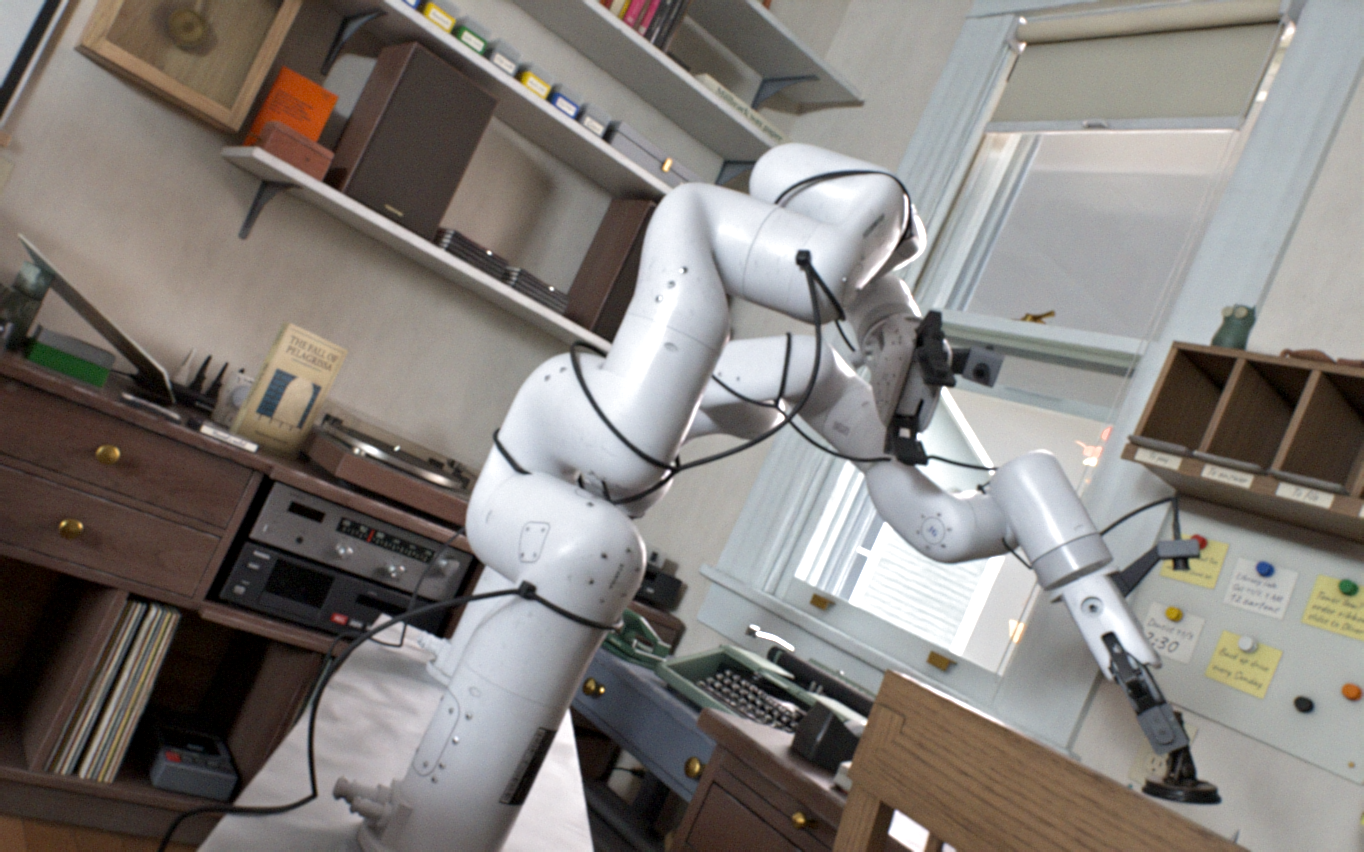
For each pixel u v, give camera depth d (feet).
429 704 4.373
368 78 7.703
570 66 8.678
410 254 8.005
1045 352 7.465
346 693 4.017
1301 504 4.884
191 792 6.759
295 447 7.057
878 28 9.598
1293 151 6.237
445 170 7.517
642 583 8.299
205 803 6.764
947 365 3.582
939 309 7.970
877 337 3.988
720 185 9.606
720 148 9.395
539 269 8.879
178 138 7.267
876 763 2.815
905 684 2.832
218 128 7.343
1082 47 7.828
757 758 4.244
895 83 9.143
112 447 5.958
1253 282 6.106
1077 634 6.091
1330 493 4.810
